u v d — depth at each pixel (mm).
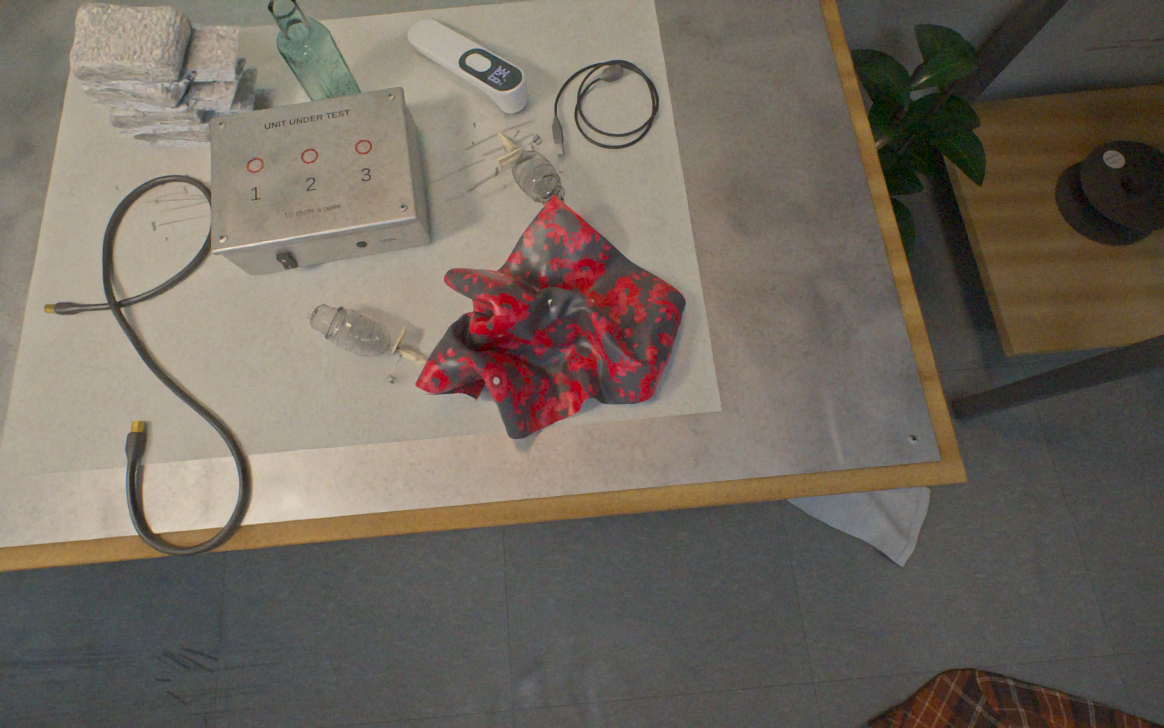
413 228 527
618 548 1239
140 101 555
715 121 595
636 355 493
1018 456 1269
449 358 464
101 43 518
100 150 605
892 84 870
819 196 568
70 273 566
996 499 1245
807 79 606
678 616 1199
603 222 566
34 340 548
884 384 514
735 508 1255
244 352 539
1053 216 1180
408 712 1164
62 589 1247
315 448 512
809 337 528
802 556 1224
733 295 542
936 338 1348
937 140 899
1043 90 1293
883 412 508
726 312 537
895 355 521
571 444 507
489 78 578
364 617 1215
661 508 493
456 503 496
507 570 1233
